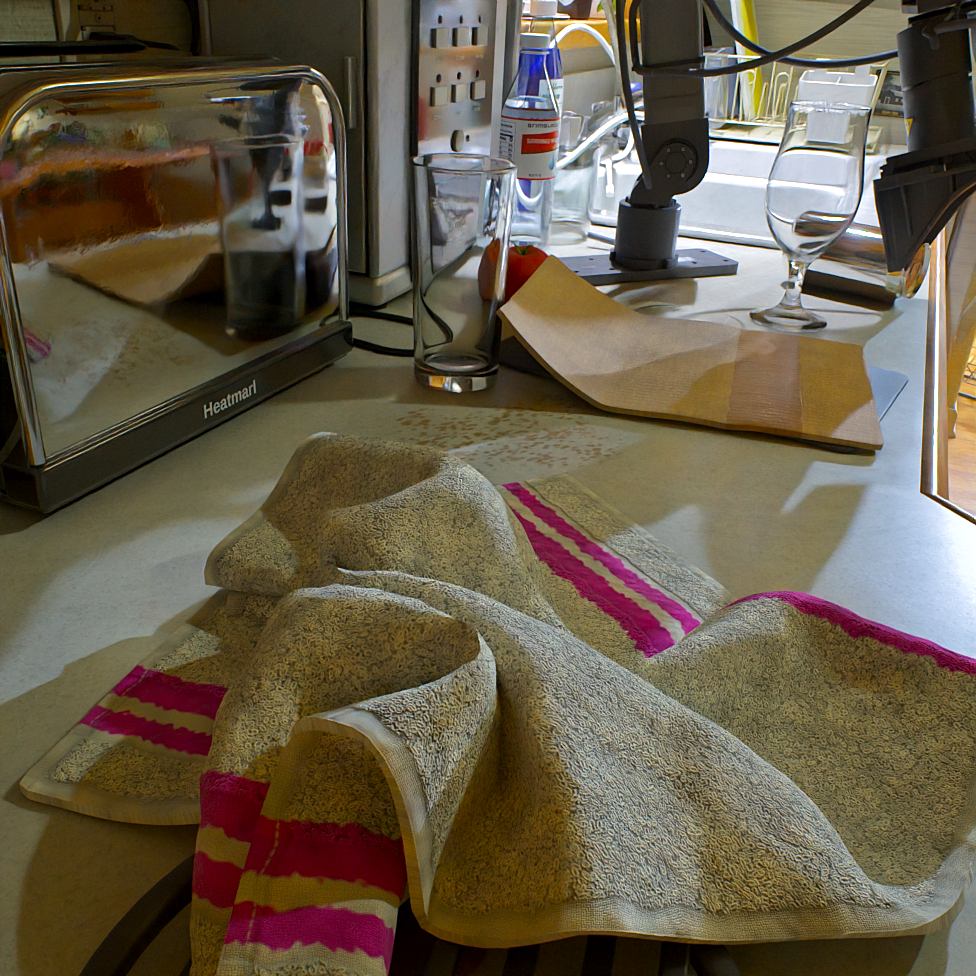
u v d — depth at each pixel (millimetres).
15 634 411
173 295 534
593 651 320
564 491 545
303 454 455
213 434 598
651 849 276
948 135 864
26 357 453
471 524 366
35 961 278
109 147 471
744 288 971
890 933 275
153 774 337
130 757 345
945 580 490
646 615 432
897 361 792
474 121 904
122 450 521
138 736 354
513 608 345
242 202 569
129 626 420
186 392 565
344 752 293
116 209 483
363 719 262
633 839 274
